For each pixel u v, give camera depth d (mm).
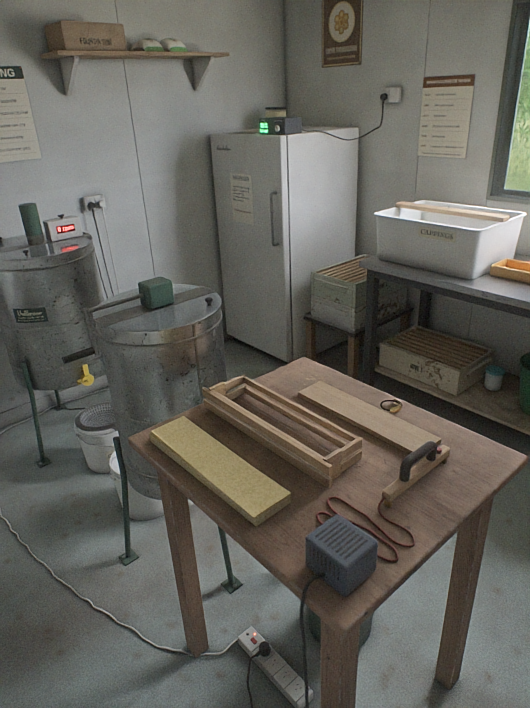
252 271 3393
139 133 3018
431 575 1973
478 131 2713
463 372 2718
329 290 3115
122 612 1889
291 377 1634
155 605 1909
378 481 1184
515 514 2232
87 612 1895
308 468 1196
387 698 1583
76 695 1632
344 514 1097
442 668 1585
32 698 1629
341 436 1269
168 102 3076
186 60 3070
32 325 2404
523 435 2726
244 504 1094
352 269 3210
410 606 1859
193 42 3064
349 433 1250
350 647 1005
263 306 3425
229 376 3438
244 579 1994
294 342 3413
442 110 2816
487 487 1151
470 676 1631
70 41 2435
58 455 2748
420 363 2861
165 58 2942
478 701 1564
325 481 1162
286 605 1885
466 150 2793
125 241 3166
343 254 3466
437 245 2482
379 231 2710
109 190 3005
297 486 1181
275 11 3362
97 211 2996
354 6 3012
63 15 2581
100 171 2937
